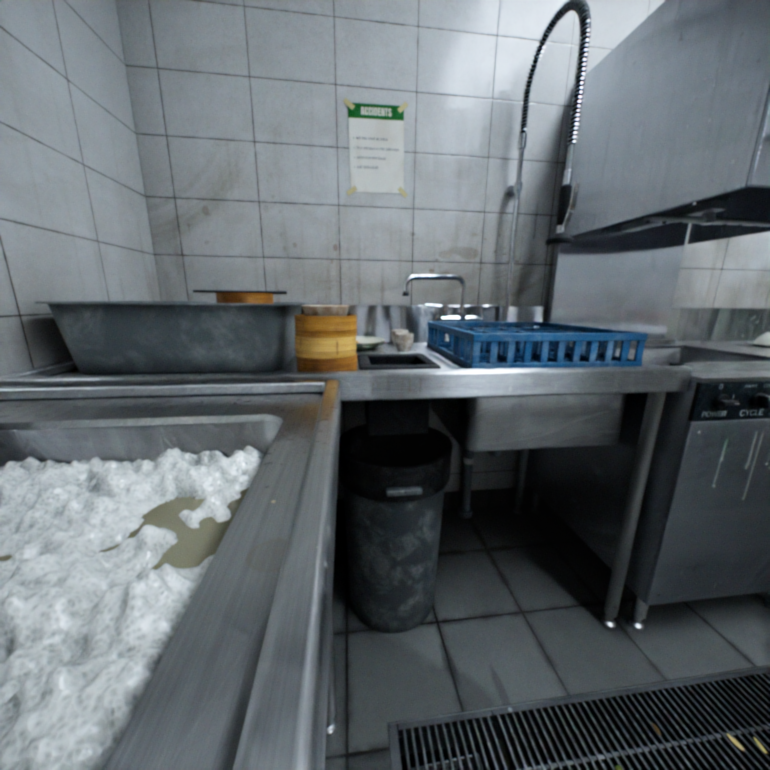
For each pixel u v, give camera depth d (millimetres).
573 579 1289
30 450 506
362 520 984
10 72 732
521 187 1307
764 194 1207
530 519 1641
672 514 934
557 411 939
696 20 838
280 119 1218
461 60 1246
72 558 324
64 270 862
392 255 1382
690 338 1631
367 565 1021
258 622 193
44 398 602
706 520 956
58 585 289
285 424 497
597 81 1165
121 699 200
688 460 895
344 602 1181
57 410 547
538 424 941
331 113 1234
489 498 1725
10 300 721
